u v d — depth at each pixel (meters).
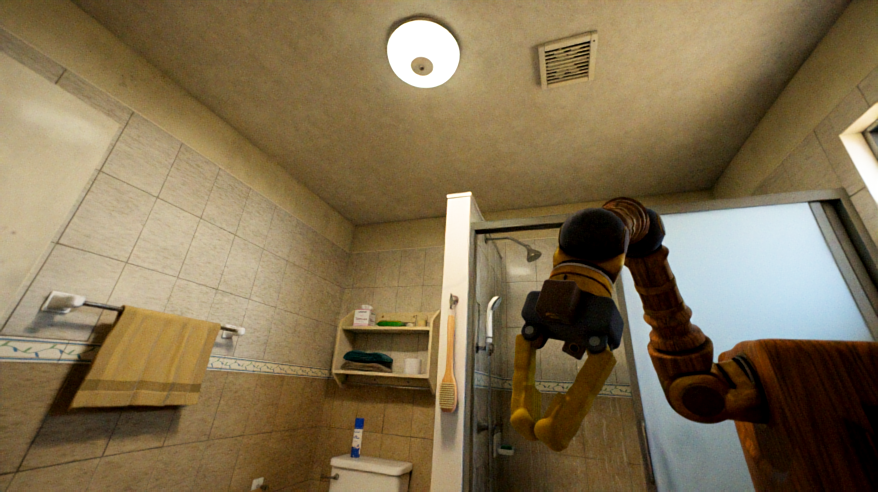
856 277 1.133
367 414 2.284
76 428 1.221
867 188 1.132
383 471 1.907
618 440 1.802
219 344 1.713
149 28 1.379
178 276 1.554
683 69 1.398
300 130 1.879
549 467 1.850
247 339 1.867
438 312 2.317
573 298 0.310
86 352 1.251
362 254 2.826
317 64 1.477
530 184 2.234
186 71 1.556
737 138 1.740
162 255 1.499
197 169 1.675
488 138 1.853
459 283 1.498
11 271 0.999
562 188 2.253
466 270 1.512
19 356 1.114
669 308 0.618
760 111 1.578
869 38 1.113
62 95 1.119
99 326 1.287
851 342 0.540
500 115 1.692
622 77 1.447
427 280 2.539
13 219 1.007
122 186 1.384
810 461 0.506
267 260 2.041
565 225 0.390
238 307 1.831
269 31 1.349
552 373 2.027
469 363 1.371
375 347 2.459
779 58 1.343
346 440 2.260
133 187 1.418
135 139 1.440
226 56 1.468
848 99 1.176
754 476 0.652
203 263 1.667
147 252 1.446
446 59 1.341
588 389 0.282
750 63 1.364
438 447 1.264
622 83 1.475
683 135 1.739
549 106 1.619
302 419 2.205
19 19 1.190
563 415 0.278
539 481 1.840
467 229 1.593
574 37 1.286
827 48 1.257
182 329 1.468
